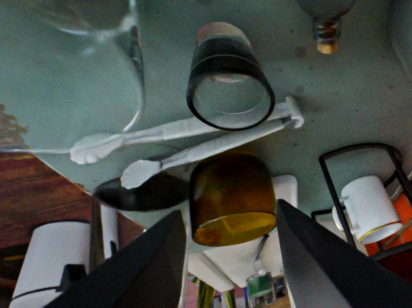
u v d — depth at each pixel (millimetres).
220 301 4259
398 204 608
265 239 538
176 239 55
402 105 307
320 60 214
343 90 252
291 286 61
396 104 301
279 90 225
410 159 443
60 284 1298
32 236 1401
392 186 521
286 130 270
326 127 290
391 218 394
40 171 1139
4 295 1794
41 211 1334
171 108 202
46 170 1145
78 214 1463
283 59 202
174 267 52
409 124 348
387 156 403
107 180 239
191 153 229
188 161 225
